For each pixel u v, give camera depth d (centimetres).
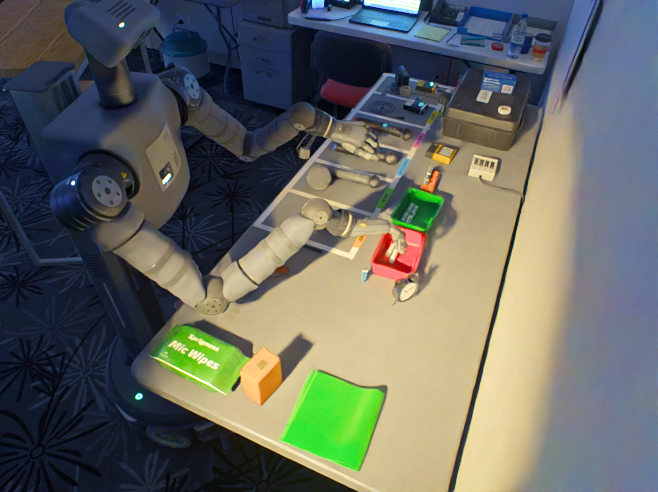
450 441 97.9
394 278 128.5
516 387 66.8
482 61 247.0
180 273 97.5
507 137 172.8
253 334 115.1
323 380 106.1
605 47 90.2
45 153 102.1
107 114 93.8
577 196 69.2
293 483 160.0
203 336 108.1
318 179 152.7
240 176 283.7
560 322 54.1
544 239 87.3
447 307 123.5
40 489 155.2
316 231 142.6
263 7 291.7
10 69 160.2
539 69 238.2
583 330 44.2
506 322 101.7
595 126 73.3
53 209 85.0
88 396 179.5
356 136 125.8
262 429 98.2
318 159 170.0
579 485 32.7
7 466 159.9
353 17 272.8
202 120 125.7
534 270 86.9
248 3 294.1
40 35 181.4
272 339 114.3
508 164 172.5
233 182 279.2
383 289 127.1
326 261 133.8
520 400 61.3
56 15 197.3
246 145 145.0
